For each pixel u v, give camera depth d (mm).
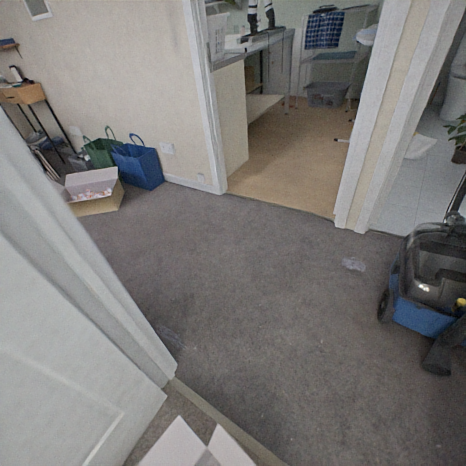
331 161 2331
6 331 435
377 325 1162
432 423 885
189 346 1196
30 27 2151
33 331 476
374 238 1562
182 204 2104
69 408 610
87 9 1702
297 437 901
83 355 597
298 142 2720
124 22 1606
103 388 691
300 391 1005
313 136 2786
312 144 2642
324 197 1936
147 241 1805
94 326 600
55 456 616
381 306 1191
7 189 402
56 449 612
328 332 1166
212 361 1132
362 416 923
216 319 1284
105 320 680
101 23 1711
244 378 1065
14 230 438
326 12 2715
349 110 3239
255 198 2032
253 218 1852
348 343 1119
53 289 486
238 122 2205
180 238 1786
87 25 1789
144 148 2294
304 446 880
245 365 1103
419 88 1032
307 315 1240
